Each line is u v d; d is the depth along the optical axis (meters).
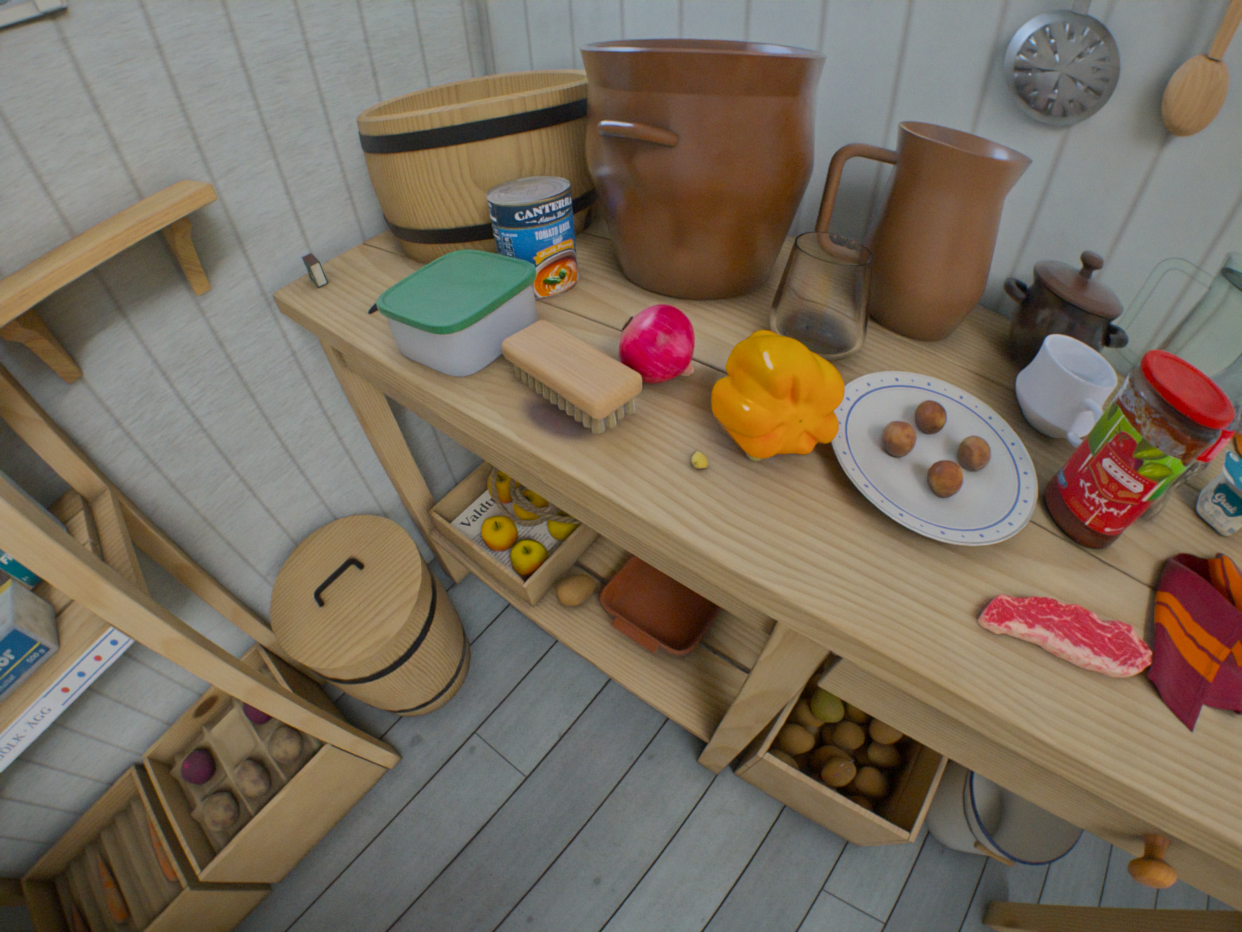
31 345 0.349
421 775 0.896
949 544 0.311
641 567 0.959
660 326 0.380
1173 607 0.243
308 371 0.754
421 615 0.812
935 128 0.389
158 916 0.485
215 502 0.691
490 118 0.458
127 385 0.505
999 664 0.251
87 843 0.572
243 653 0.838
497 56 0.693
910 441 0.337
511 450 0.404
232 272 0.572
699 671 0.830
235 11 0.394
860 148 0.387
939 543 0.312
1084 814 0.256
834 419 0.326
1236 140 0.241
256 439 0.719
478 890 0.748
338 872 0.747
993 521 0.304
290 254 0.635
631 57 0.328
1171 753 0.193
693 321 0.490
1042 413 0.354
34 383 0.397
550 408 0.413
